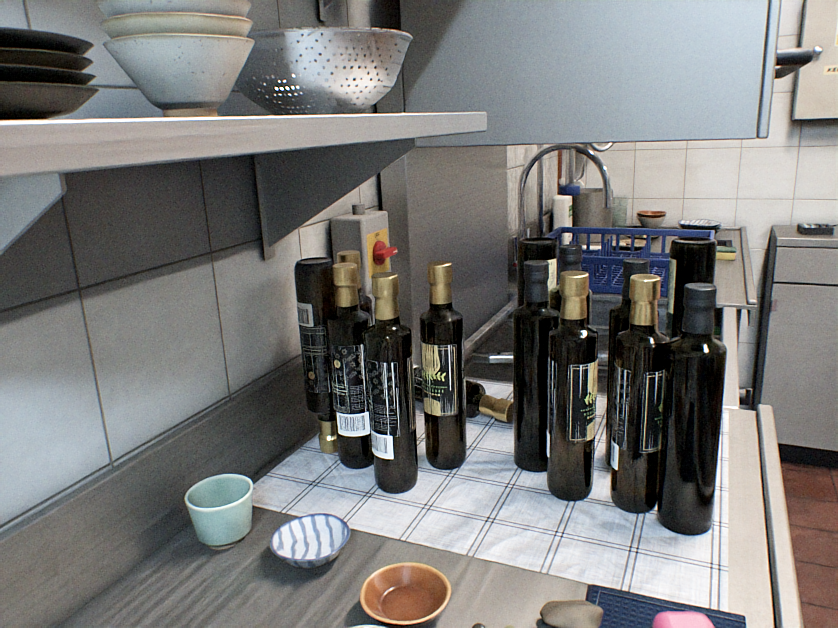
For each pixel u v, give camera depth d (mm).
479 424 1069
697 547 746
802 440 2532
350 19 1134
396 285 816
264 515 846
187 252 825
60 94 403
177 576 737
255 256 947
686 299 715
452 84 1143
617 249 2258
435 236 1372
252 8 903
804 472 2555
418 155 1267
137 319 761
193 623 666
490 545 765
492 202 1697
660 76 1012
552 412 820
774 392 2526
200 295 852
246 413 922
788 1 2435
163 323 798
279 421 995
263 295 971
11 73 374
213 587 717
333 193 892
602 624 638
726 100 985
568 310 786
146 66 520
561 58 1062
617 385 782
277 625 658
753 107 974
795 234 2429
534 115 1102
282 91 699
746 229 2632
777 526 757
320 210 907
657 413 772
